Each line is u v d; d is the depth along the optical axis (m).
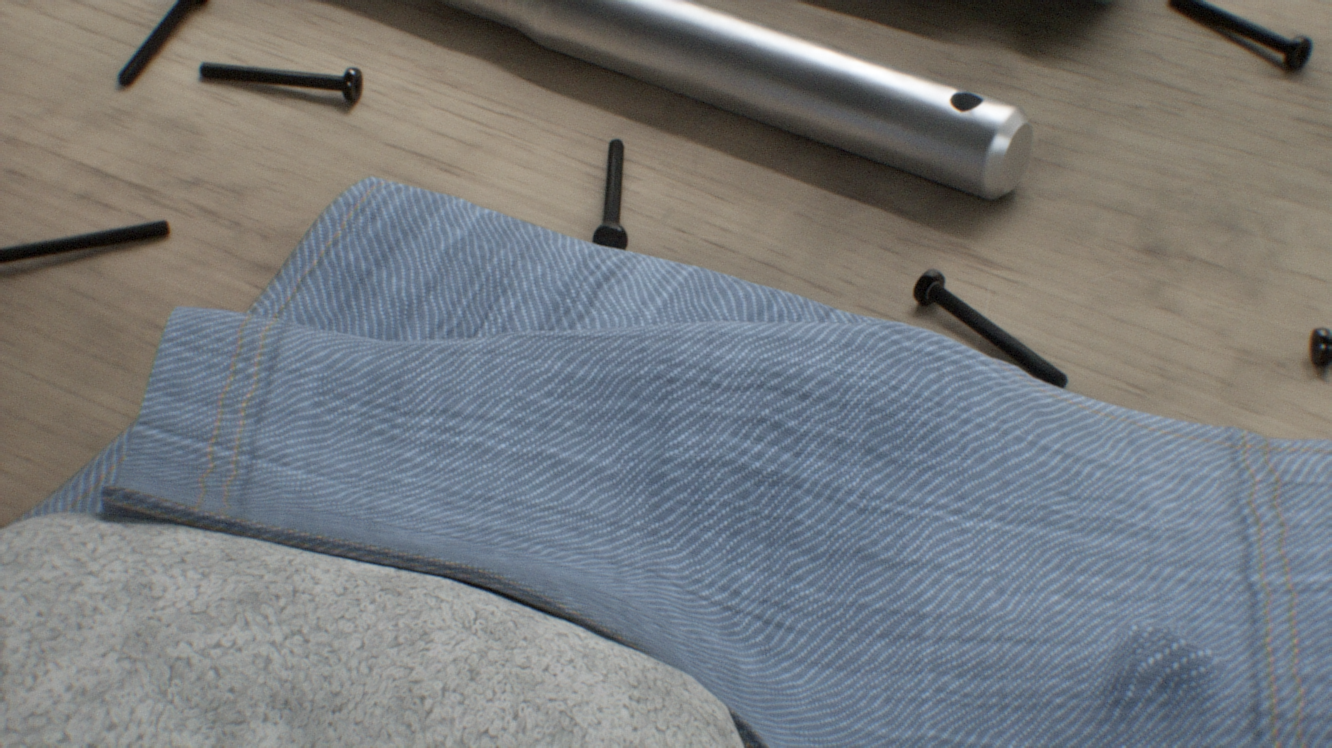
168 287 0.623
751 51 0.658
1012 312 0.612
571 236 0.636
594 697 0.426
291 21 0.709
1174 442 0.569
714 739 0.435
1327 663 0.513
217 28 0.707
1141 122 0.668
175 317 0.555
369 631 0.434
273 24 0.708
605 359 0.557
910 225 0.637
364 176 0.656
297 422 0.541
